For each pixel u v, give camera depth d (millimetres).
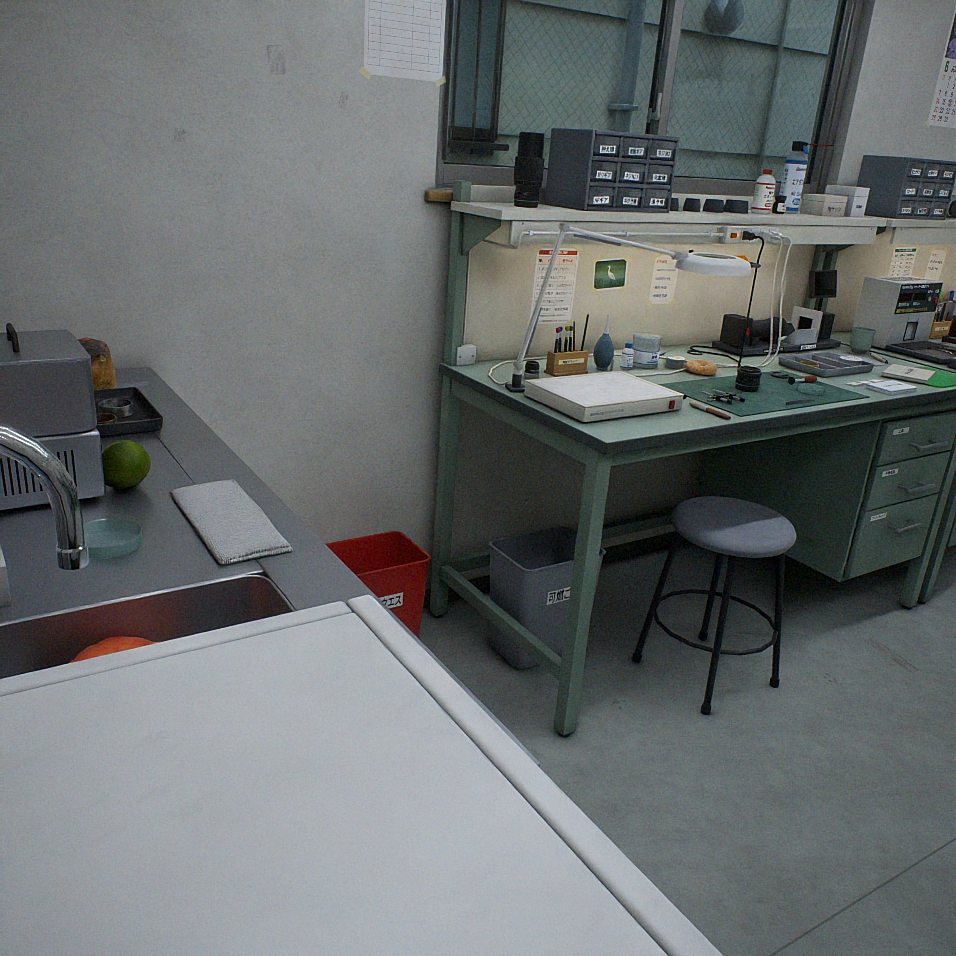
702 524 2189
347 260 2134
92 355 1674
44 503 1212
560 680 2077
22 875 313
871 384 2382
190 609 1054
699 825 1869
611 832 1832
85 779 360
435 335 2343
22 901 303
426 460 2470
